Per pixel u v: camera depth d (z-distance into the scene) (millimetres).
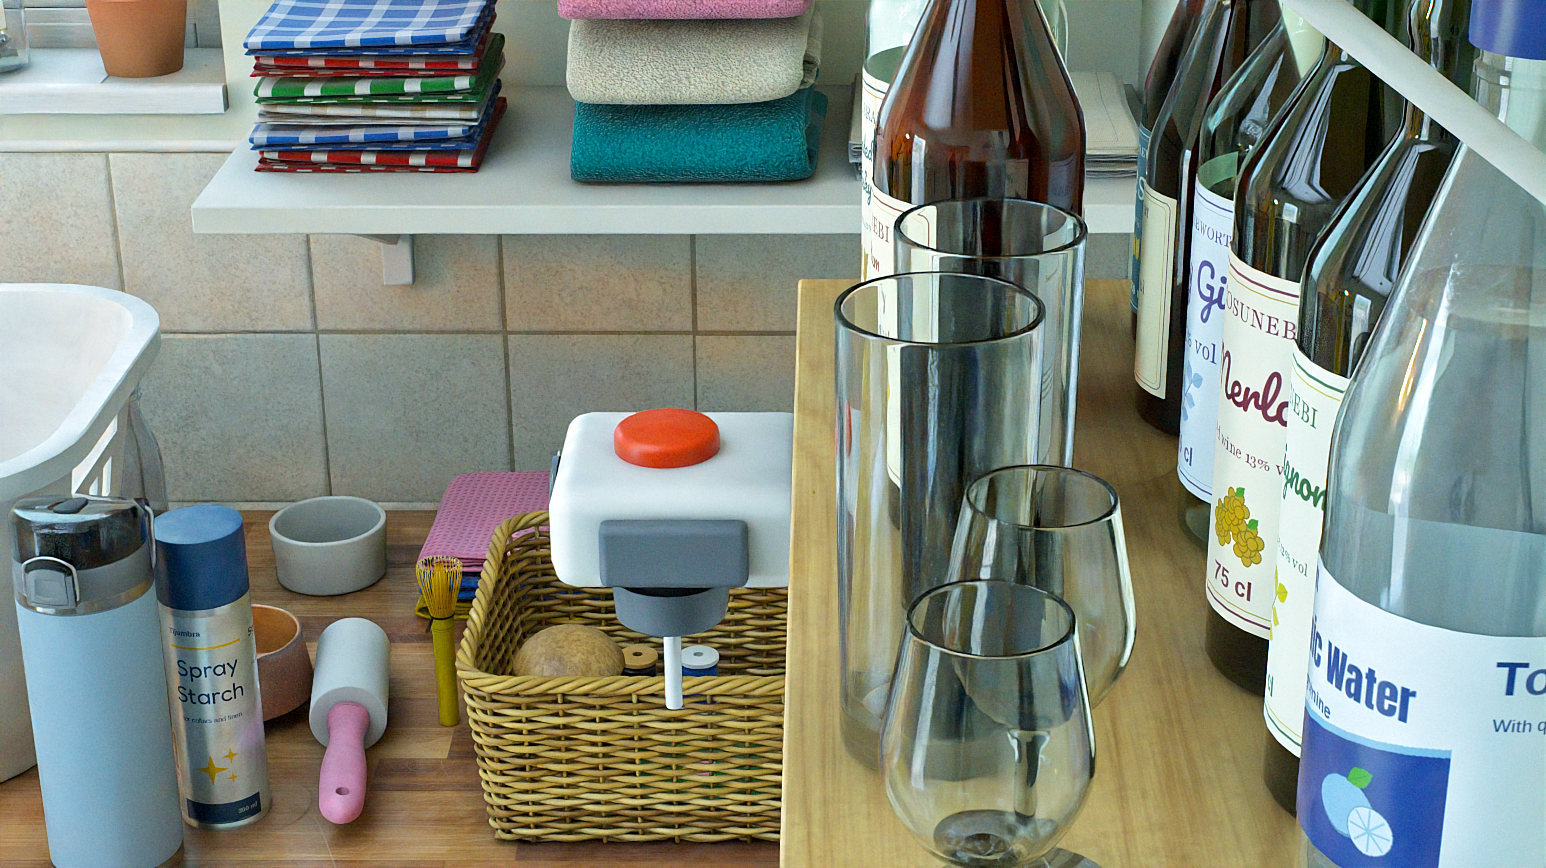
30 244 1932
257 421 1989
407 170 1662
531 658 1550
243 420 1988
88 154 1902
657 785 1522
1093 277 1926
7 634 1561
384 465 2002
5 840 1560
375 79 1649
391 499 2014
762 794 1525
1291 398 712
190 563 1493
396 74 1641
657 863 1529
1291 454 712
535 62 1866
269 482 2010
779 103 1631
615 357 1960
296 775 1630
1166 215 982
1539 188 510
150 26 1874
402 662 1772
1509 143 506
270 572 1908
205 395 1980
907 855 729
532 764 1514
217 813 1563
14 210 1921
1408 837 596
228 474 2008
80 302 1769
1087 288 1181
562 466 1087
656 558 1054
